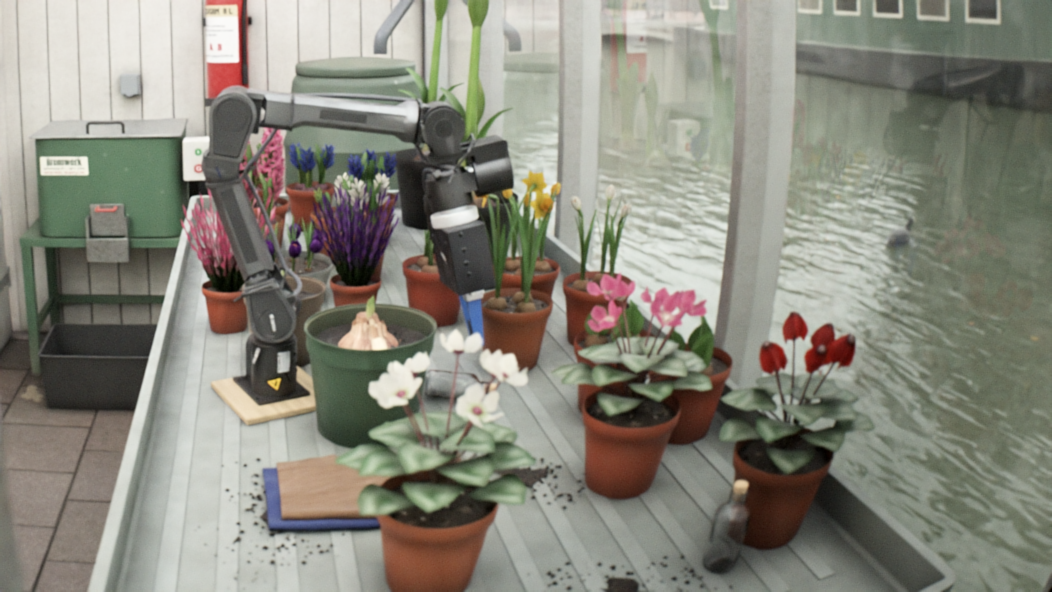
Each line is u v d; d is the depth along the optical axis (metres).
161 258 3.455
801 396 0.739
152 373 1.209
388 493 0.714
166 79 3.406
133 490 0.927
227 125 1.165
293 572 0.787
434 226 1.174
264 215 1.255
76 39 3.407
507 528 0.827
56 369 2.757
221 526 0.883
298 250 1.599
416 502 0.670
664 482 0.862
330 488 0.940
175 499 0.944
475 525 0.694
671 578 0.675
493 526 0.838
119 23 3.397
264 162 1.965
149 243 2.993
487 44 2.579
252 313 1.181
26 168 3.449
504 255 1.286
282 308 1.175
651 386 0.824
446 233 1.120
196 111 3.411
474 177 1.158
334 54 3.379
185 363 1.365
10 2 3.406
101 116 3.425
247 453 1.059
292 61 3.386
